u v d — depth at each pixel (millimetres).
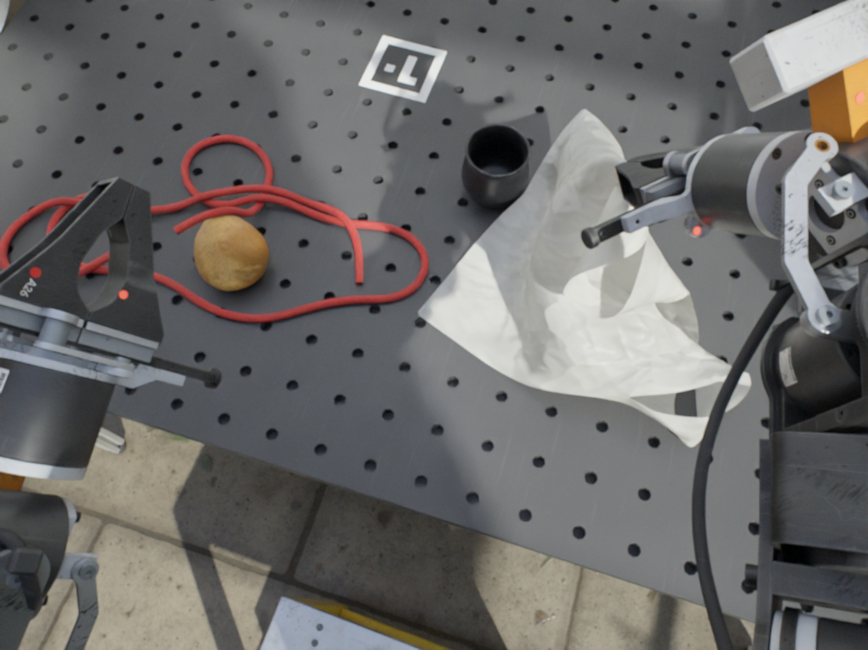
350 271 733
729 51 860
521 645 1236
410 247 745
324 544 1307
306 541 1310
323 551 1302
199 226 756
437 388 679
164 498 1343
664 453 652
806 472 251
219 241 679
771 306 341
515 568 1289
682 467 646
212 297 720
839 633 239
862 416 239
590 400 673
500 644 1237
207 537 1313
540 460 661
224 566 1292
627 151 797
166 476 1361
